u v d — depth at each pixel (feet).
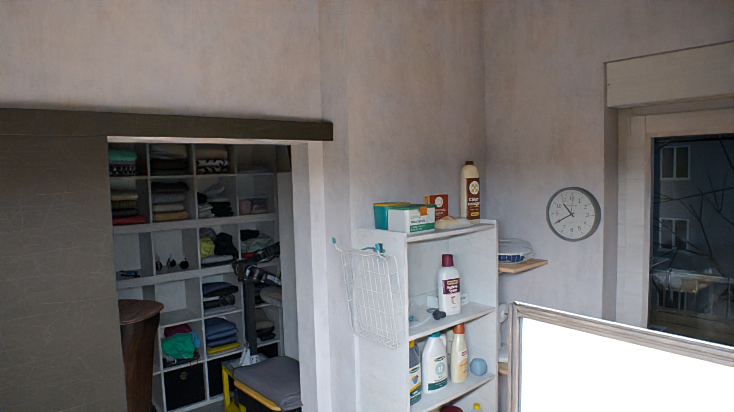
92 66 4.859
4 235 4.239
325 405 6.988
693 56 5.792
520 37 7.581
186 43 5.484
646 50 6.147
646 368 2.343
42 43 4.554
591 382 2.581
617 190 7.045
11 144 4.248
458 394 6.554
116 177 10.828
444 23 7.454
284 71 6.340
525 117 7.622
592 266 6.930
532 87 7.487
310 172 6.670
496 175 8.127
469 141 7.957
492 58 8.020
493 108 8.079
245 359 11.055
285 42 6.330
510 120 7.840
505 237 7.807
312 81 6.631
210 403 12.464
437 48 7.368
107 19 4.927
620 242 7.058
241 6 5.904
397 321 5.907
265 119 6.188
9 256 4.270
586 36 6.756
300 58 6.491
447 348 7.432
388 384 6.118
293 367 8.174
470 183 6.904
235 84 5.901
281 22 6.278
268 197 13.747
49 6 4.574
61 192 4.533
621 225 7.031
